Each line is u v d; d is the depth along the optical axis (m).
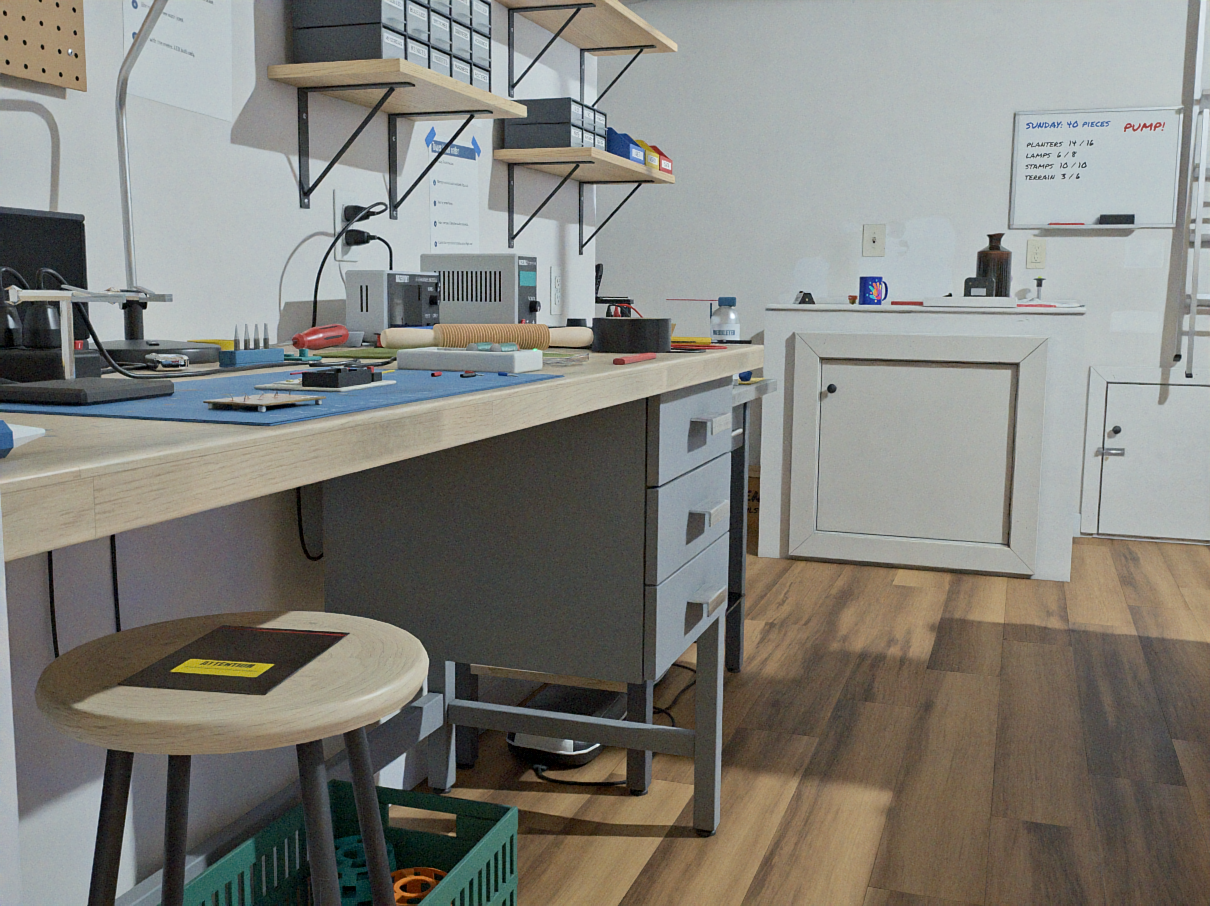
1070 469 4.023
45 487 0.549
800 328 4.257
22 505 0.536
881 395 4.195
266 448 0.708
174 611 1.639
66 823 1.469
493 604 1.716
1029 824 2.183
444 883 1.490
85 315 1.059
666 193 5.225
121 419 0.767
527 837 2.109
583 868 1.997
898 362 4.163
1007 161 4.765
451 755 2.288
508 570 1.702
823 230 5.028
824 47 4.939
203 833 1.724
